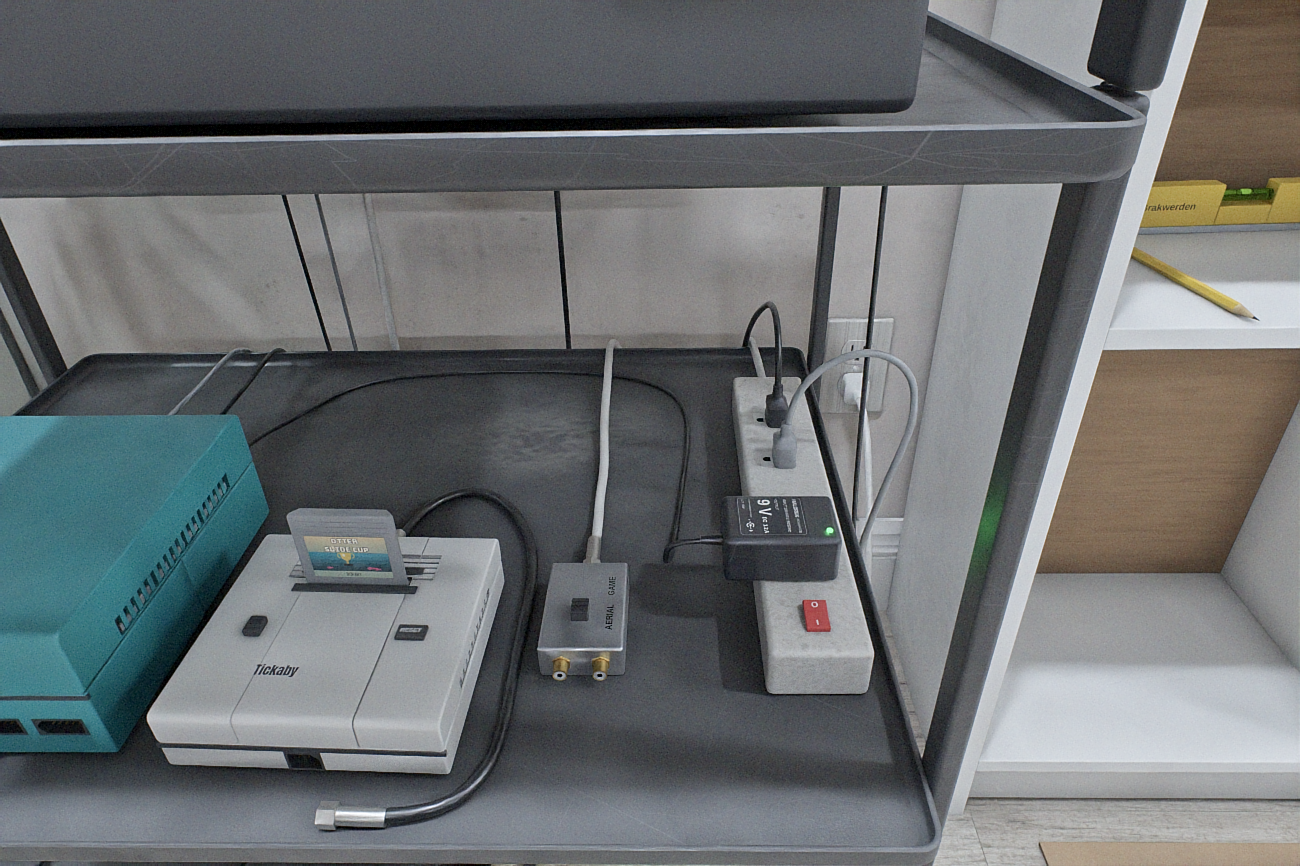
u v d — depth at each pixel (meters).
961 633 0.358
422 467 0.655
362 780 0.425
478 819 0.406
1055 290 0.268
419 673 0.428
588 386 0.756
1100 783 0.848
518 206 0.828
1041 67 0.272
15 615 0.404
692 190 0.817
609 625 0.481
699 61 0.211
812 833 0.397
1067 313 0.268
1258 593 0.951
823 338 0.728
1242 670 0.893
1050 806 0.856
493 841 0.396
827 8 0.204
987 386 0.733
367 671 0.430
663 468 0.647
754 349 0.768
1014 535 0.316
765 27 0.207
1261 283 0.619
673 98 0.216
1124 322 0.569
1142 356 0.862
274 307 0.892
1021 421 0.295
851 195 0.817
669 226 0.836
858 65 0.211
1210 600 0.980
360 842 0.397
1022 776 0.844
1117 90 0.240
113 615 0.434
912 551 0.965
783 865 0.386
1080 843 0.819
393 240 0.849
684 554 0.564
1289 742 0.818
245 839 0.400
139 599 0.456
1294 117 0.735
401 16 0.207
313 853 0.385
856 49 0.209
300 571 0.496
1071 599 0.985
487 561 0.499
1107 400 0.891
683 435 0.686
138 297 0.888
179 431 0.540
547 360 0.796
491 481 0.638
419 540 0.516
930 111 0.275
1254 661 0.903
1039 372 0.281
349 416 0.721
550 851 0.381
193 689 0.423
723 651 0.492
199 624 0.518
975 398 0.762
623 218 0.833
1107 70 0.236
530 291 0.877
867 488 0.851
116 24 0.209
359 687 0.422
